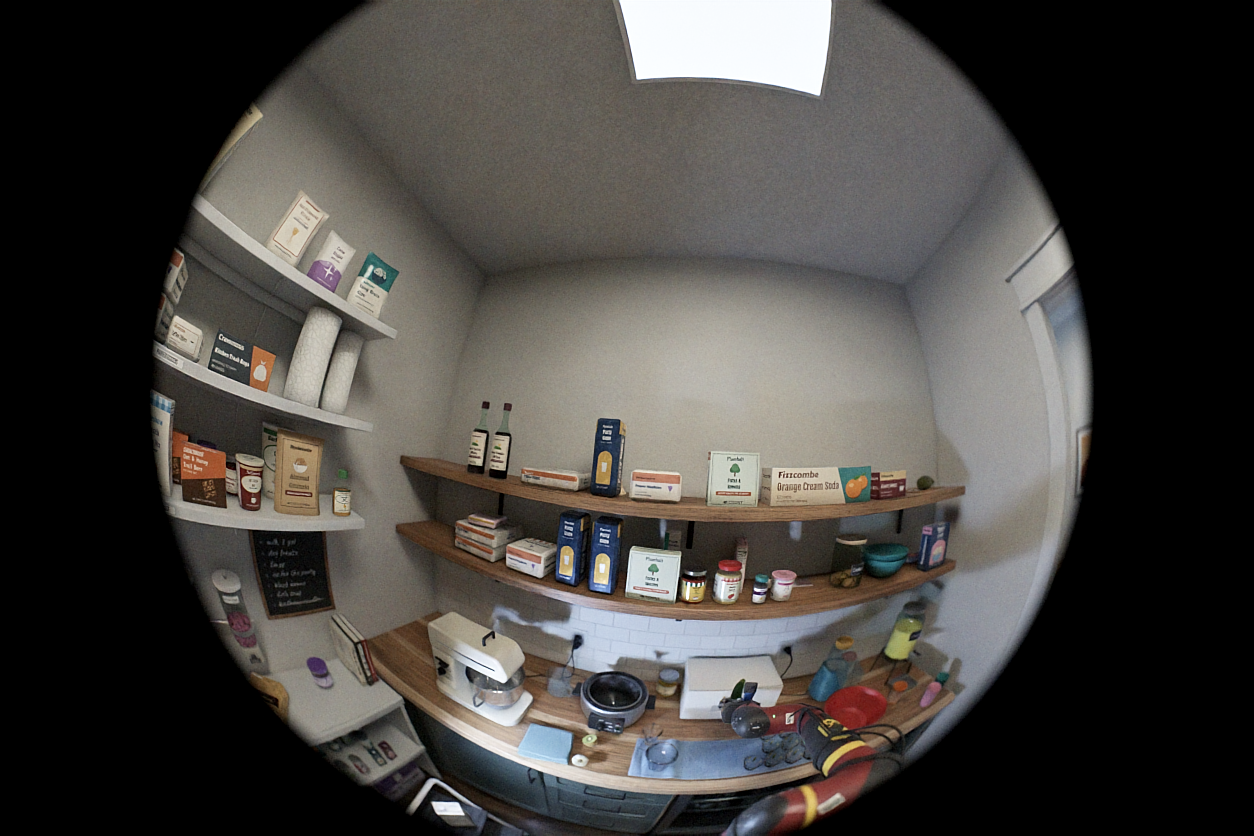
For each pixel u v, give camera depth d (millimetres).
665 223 1111
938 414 805
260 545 249
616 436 894
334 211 503
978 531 384
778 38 212
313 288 391
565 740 406
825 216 845
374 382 865
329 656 309
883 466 866
